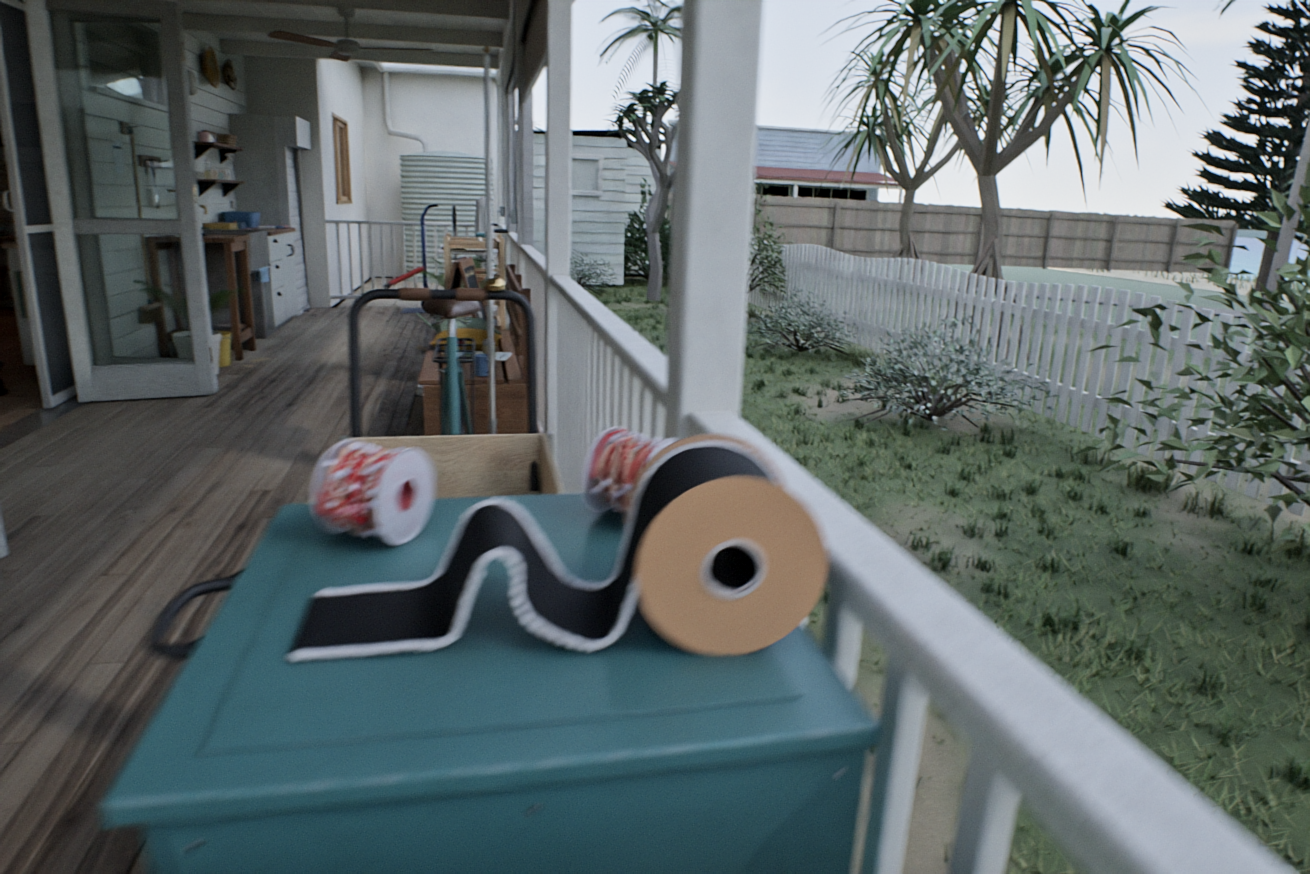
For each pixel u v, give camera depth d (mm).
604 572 746
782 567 602
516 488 2011
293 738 499
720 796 537
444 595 656
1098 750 439
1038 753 436
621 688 568
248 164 7924
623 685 571
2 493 3313
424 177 11843
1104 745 443
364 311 8918
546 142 3069
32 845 1538
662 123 11587
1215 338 3020
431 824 495
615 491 840
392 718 524
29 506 3192
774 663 606
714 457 647
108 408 4669
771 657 614
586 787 512
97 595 2520
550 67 2973
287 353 6453
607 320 1988
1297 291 3146
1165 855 365
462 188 11969
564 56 2973
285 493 3455
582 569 750
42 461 3722
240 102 8209
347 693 548
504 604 679
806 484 856
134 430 4259
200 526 3078
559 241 3147
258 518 3179
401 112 12237
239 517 3180
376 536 803
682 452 675
